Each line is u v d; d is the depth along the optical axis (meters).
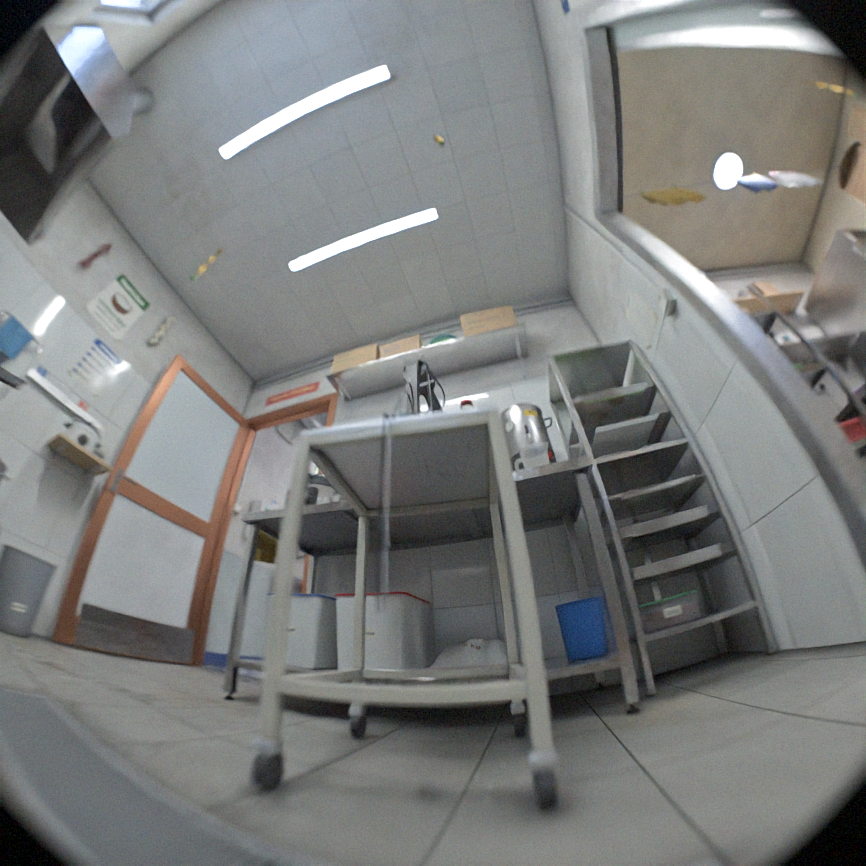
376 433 0.722
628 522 1.397
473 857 0.188
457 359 2.255
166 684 0.902
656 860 0.116
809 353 1.305
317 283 2.408
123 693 0.604
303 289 2.439
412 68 1.240
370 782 0.398
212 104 1.241
